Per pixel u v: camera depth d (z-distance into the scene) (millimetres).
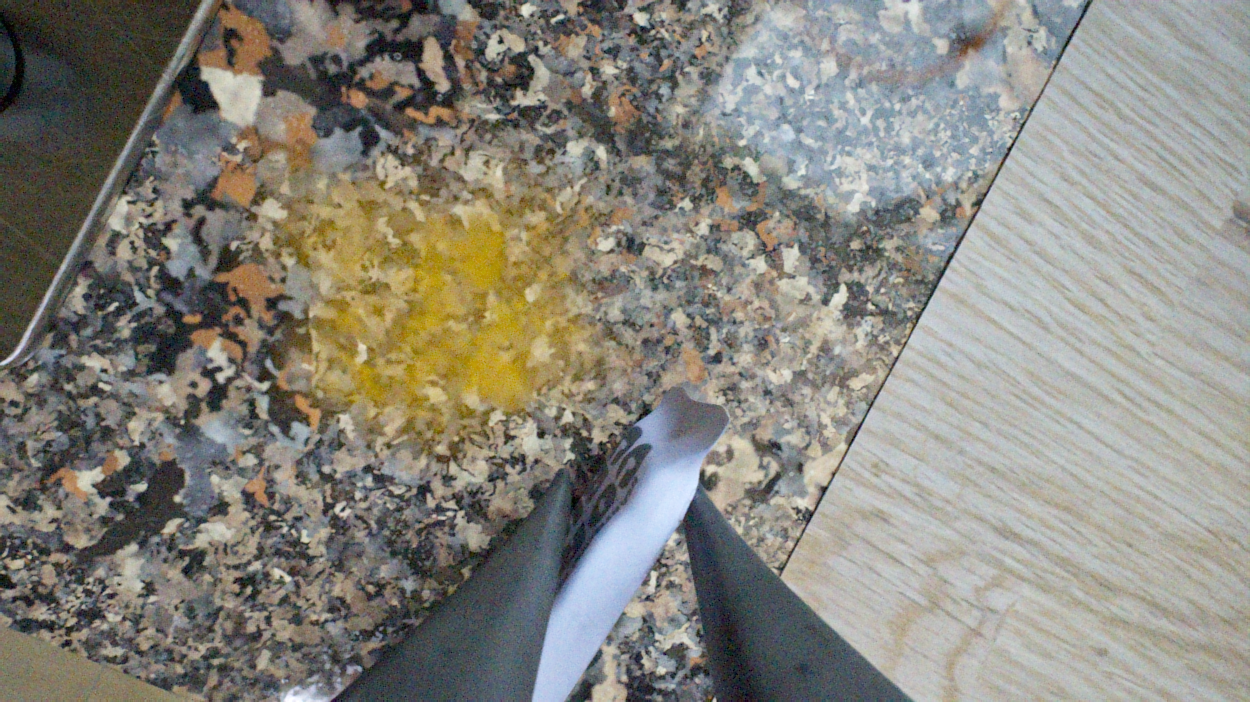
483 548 172
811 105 174
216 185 157
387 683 71
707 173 172
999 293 184
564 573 130
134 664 163
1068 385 189
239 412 161
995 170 182
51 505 157
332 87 158
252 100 156
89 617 160
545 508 122
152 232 156
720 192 173
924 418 184
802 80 173
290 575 166
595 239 169
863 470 183
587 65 166
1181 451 196
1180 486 196
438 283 165
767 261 176
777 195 175
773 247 176
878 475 183
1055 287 186
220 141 156
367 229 162
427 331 166
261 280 160
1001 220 182
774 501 181
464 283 166
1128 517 195
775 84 172
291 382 162
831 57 174
